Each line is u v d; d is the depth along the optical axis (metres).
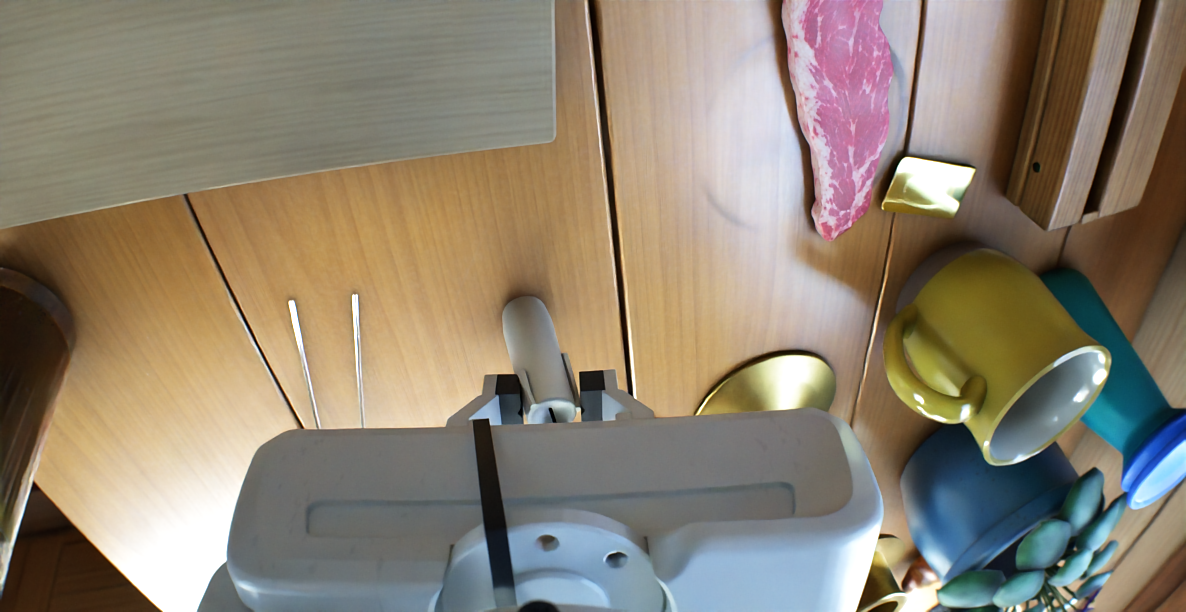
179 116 0.189
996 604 0.392
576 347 0.336
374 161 0.215
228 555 0.182
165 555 0.361
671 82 0.265
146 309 0.266
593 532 0.178
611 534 0.179
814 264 0.342
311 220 0.263
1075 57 0.270
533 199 0.282
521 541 0.178
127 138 0.187
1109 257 0.409
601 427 0.235
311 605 0.176
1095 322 0.365
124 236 0.244
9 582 1.162
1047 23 0.281
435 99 0.208
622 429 0.233
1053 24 0.277
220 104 0.190
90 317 0.260
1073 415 0.326
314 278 0.279
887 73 0.270
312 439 0.229
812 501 0.197
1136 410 0.331
